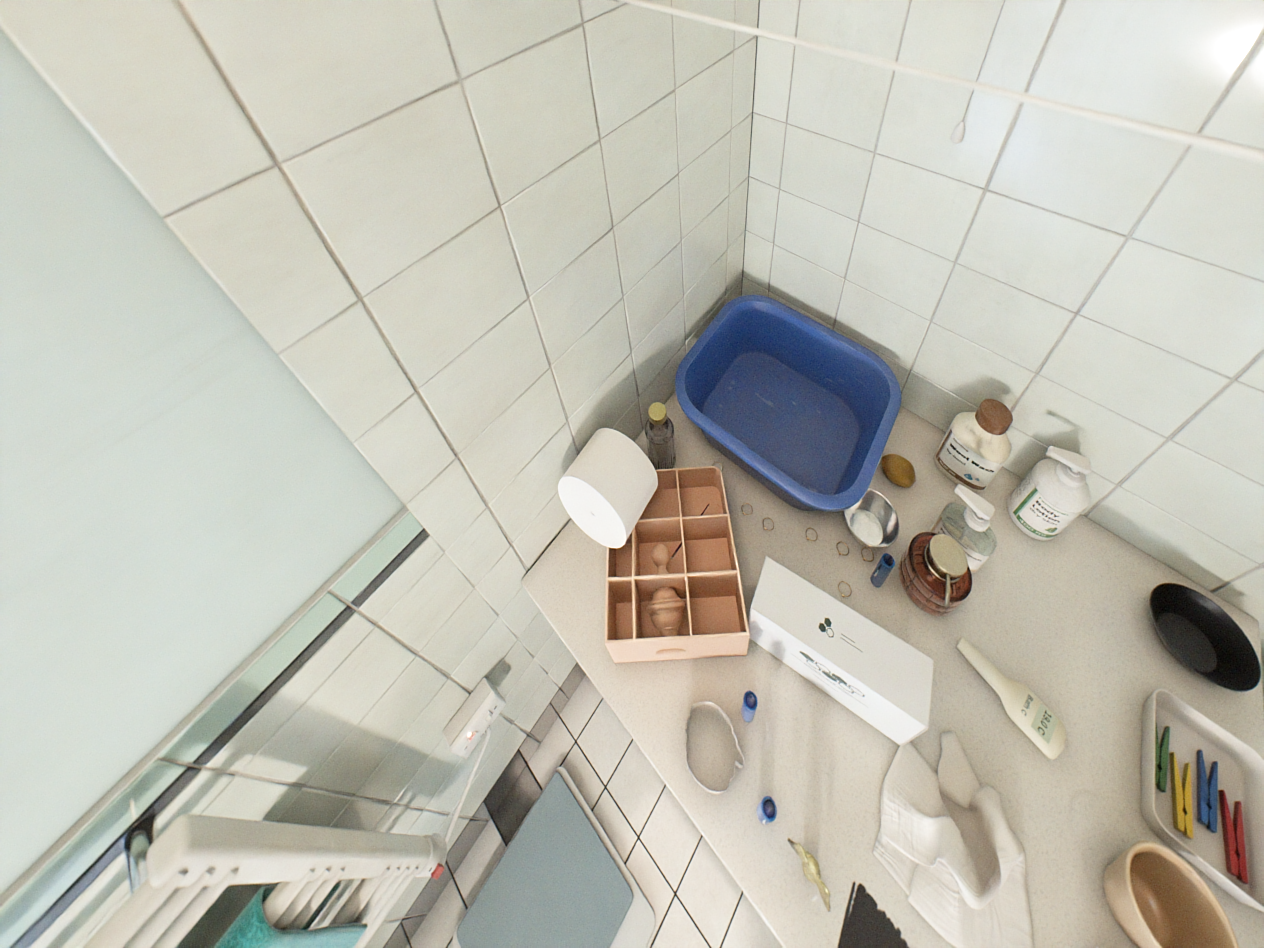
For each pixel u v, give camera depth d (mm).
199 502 408
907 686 613
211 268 351
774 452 975
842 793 644
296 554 498
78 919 442
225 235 351
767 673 737
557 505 867
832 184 884
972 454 846
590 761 1190
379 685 657
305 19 344
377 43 385
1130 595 771
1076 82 580
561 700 1228
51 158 281
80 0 264
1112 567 799
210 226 343
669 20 649
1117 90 559
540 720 1163
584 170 621
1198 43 499
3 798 372
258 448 431
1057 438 822
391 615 628
